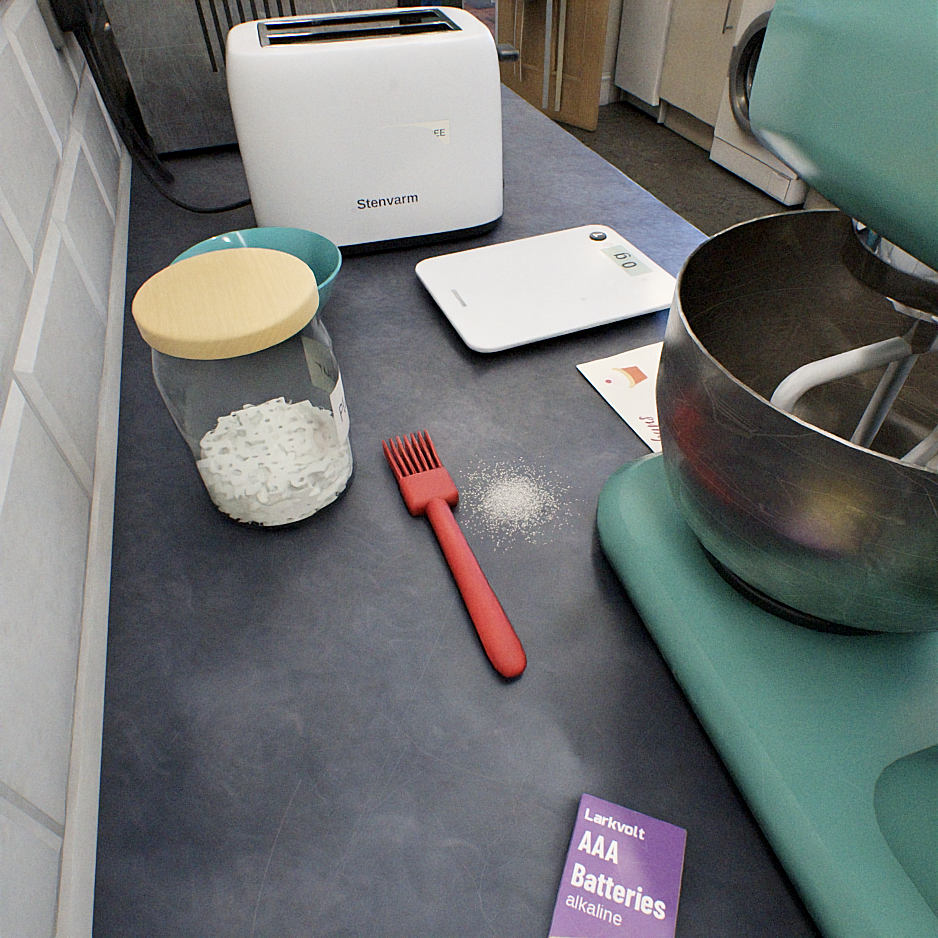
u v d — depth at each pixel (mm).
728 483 273
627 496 406
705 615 345
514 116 1025
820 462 234
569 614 389
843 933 253
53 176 531
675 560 371
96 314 549
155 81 845
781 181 2854
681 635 341
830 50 229
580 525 437
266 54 573
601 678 360
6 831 246
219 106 886
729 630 339
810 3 238
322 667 368
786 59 253
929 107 197
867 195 227
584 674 362
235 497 421
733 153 3090
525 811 313
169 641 381
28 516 331
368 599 399
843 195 240
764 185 2955
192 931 281
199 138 903
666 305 598
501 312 591
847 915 255
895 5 204
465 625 385
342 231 680
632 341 587
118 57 1076
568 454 486
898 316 381
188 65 845
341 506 453
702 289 354
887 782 280
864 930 250
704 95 3191
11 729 266
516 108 1052
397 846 303
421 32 612
